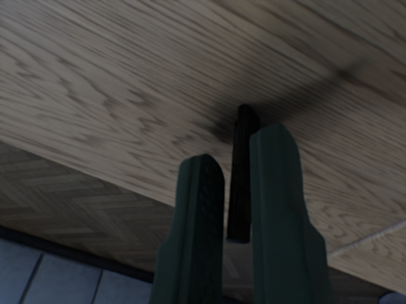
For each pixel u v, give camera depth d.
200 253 0.102
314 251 0.085
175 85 0.120
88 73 0.121
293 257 0.079
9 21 0.109
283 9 0.095
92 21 0.105
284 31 0.100
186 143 0.143
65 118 0.141
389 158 0.134
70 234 2.386
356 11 0.093
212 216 0.114
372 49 0.100
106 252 2.551
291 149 0.108
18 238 2.438
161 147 0.147
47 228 2.359
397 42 0.098
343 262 0.208
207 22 0.101
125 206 1.986
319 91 0.114
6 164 1.808
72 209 2.099
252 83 0.115
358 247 0.192
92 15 0.104
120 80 0.122
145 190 0.175
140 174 0.165
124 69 0.118
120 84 0.123
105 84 0.124
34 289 2.252
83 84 0.125
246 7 0.096
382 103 0.115
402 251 0.189
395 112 0.117
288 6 0.094
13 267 2.264
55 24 0.108
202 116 0.130
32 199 2.067
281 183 0.095
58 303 2.273
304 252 0.079
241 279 2.616
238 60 0.109
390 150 0.131
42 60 0.119
